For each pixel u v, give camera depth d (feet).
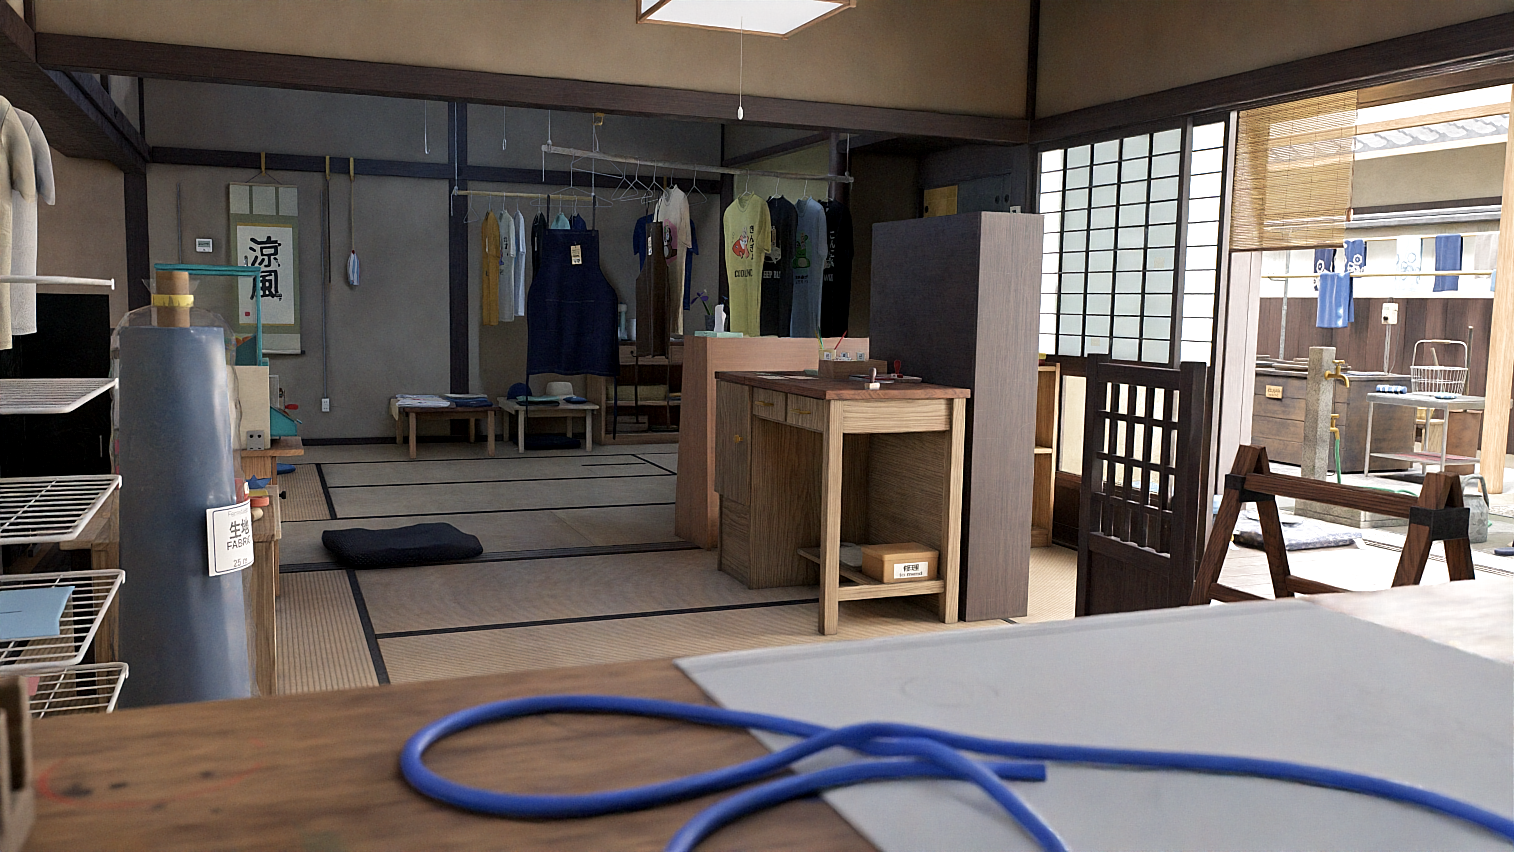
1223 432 19.508
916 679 2.157
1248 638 2.472
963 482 12.686
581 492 20.776
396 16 14.232
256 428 12.885
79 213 24.384
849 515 14.352
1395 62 11.848
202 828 1.520
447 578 14.237
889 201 24.060
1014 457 12.720
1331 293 32.092
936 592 12.591
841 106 16.391
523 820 1.562
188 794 1.622
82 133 18.550
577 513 18.731
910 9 16.726
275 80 13.735
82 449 15.175
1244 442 19.698
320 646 11.386
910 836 1.523
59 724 1.873
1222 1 14.081
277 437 13.467
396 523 17.613
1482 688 2.173
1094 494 8.666
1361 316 33.219
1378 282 32.719
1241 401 19.581
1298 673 2.241
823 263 19.811
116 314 24.823
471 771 1.719
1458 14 11.314
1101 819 1.582
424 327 27.154
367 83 14.105
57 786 1.639
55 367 14.964
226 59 13.525
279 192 25.601
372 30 14.150
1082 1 16.475
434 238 27.032
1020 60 17.470
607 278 28.613
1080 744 1.853
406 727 1.890
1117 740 1.874
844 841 1.519
